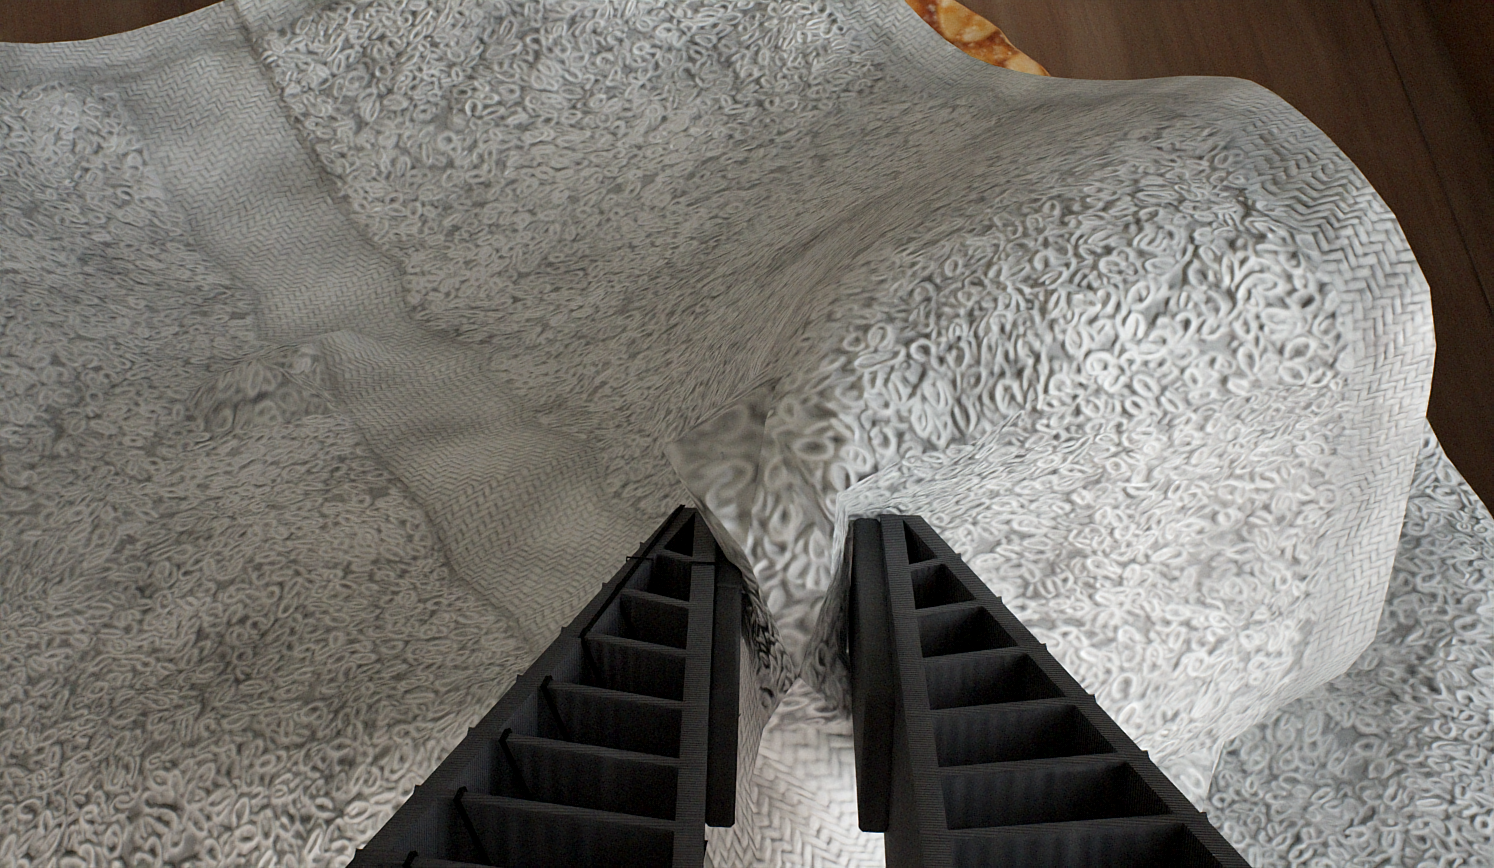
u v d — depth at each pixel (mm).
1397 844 288
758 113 359
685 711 205
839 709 237
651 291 330
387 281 351
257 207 361
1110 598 259
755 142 354
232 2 381
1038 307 241
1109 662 261
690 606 224
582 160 359
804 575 233
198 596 290
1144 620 260
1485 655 302
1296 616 266
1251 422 247
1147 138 261
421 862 180
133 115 369
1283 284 242
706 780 220
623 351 319
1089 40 387
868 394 238
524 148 363
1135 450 247
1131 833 189
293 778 266
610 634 225
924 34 361
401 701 268
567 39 370
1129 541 256
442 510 295
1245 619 264
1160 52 385
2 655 291
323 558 291
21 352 325
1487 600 307
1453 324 364
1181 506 254
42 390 320
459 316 342
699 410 290
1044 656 217
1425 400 253
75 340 329
